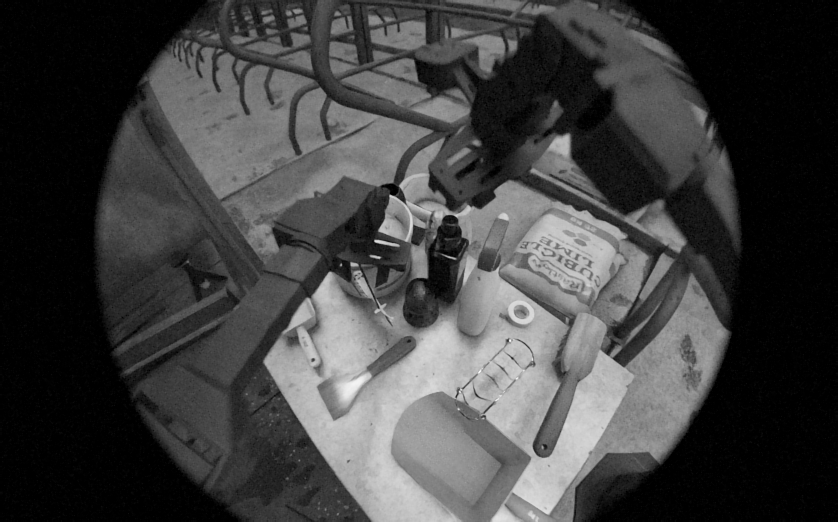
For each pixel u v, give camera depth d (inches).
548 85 6.14
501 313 23.45
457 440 18.27
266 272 9.93
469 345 22.57
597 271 42.40
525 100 6.71
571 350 19.57
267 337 8.44
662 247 53.50
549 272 43.49
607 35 5.03
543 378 20.64
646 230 55.30
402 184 51.18
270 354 22.55
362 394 20.50
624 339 44.86
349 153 83.22
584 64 5.13
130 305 62.03
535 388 20.23
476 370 21.31
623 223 57.67
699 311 46.54
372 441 18.48
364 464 17.58
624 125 4.48
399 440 18.38
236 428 6.53
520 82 6.45
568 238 46.57
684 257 33.15
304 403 20.13
